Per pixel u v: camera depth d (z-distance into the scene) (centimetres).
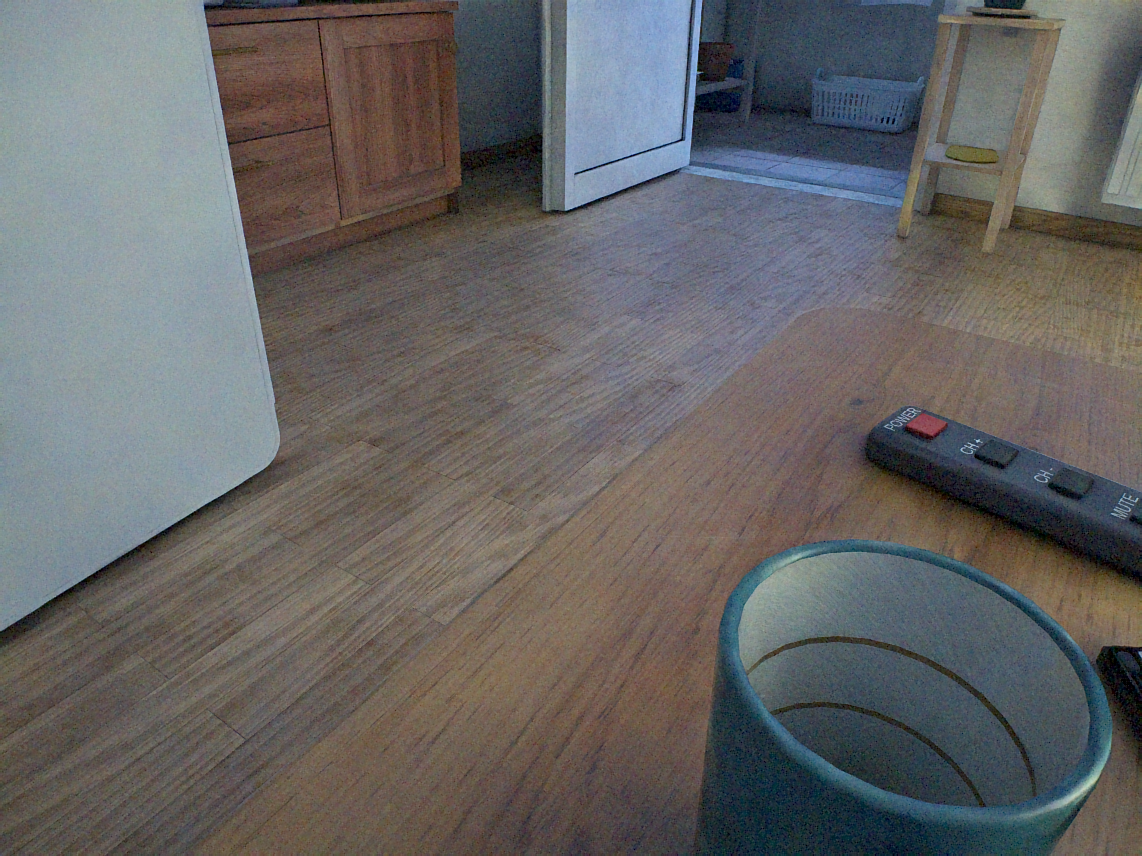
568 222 246.7
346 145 207.0
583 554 34.3
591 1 233.7
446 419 138.9
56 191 84.1
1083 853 22.4
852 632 20.9
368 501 117.4
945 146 245.2
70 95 82.6
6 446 86.5
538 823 23.4
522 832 23.1
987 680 19.1
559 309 183.9
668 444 42.3
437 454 128.9
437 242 227.5
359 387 149.0
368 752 25.5
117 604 97.4
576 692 27.7
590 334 171.6
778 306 187.5
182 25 91.4
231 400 113.0
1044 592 32.4
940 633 19.9
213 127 98.8
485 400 145.1
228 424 113.7
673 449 41.9
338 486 120.7
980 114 244.5
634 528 36.0
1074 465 40.9
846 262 217.0
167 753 78.9
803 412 45.5
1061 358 52.6
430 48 222.0
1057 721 16.7
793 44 440.8
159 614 96.1
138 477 102.7
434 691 27.7
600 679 28.3
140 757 78.4
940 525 36.3
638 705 27.3
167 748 79.4
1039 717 17.5
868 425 44.3
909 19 403.2
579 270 207.7
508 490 120.3
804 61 441.3
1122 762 25.2
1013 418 45.3
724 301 189.7
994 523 36.5
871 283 202.6
